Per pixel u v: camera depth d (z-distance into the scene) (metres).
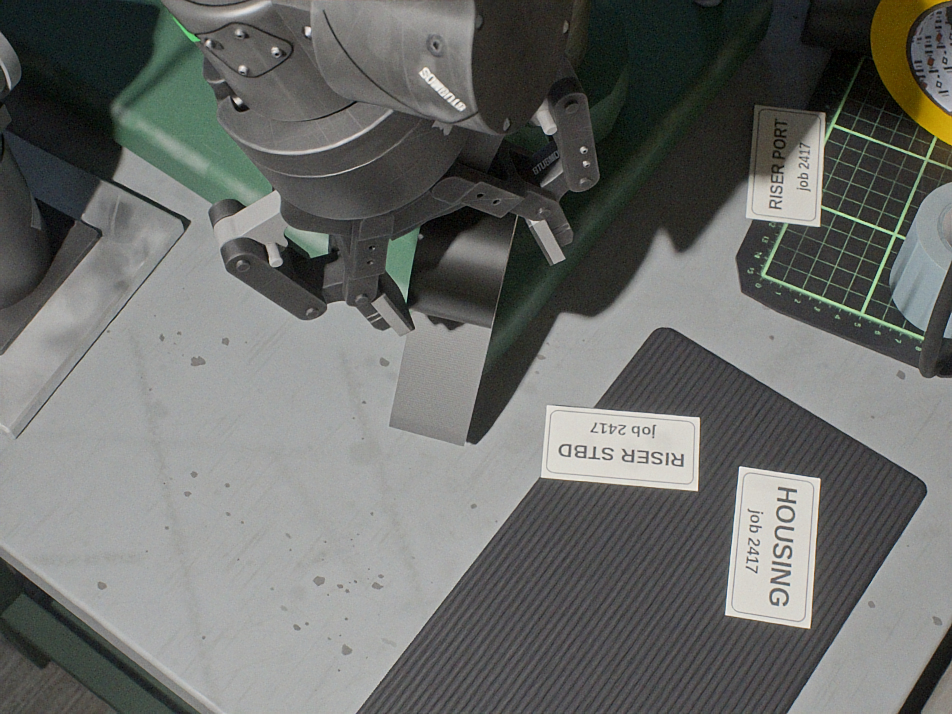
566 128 0.503
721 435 0.672
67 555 0.652
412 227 0.527
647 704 0.614
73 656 1.380
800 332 0.702
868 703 0.617
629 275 0.718
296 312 0.545
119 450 0.676
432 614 0.637
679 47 0.740
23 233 0.671
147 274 0.717
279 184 0.459
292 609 0.639
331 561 0.649
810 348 0.698
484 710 0.614
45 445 0.677
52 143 0.759
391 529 0.656
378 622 0.636
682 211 0.735
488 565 0.644
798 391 0.687
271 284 0.524
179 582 0.645
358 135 0.427
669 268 0.719
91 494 0.665
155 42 0.745
